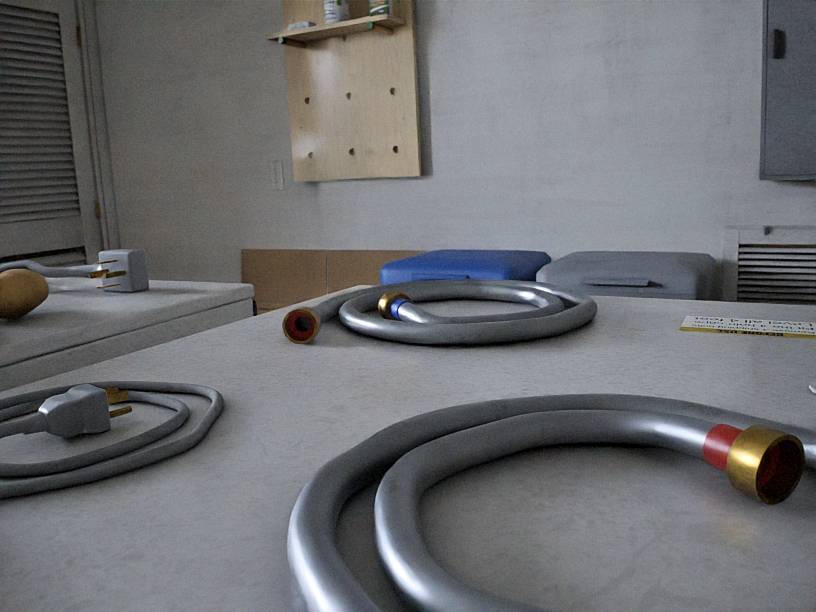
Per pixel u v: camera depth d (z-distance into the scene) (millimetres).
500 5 2353
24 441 412
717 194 2157
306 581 233
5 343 705
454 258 2161
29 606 245
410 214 2659
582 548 275
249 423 433
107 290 1023
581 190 2349
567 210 2384
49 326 784
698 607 233
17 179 2944
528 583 253
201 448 394
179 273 3268
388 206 2696
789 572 250
